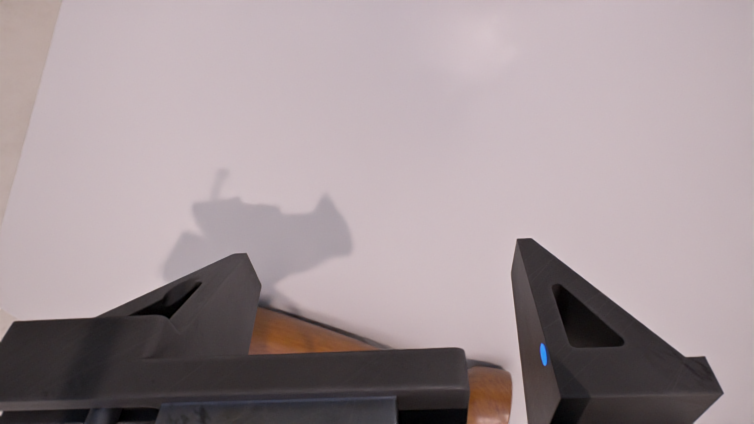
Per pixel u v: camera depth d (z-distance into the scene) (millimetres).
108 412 82
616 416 103
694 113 312
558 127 339
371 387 76
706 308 396
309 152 403
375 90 356
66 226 541
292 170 418
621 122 326
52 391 80
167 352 89
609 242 382
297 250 473
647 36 293
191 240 503
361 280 476
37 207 534
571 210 374
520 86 329
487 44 318
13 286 644
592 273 404
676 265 380
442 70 336
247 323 132
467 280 442
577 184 360
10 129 1016
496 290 440
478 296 450
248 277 134
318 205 434
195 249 510
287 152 408
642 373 98
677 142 325
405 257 444
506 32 311
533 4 298
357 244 449
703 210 348
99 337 87
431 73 339
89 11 376
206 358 82
